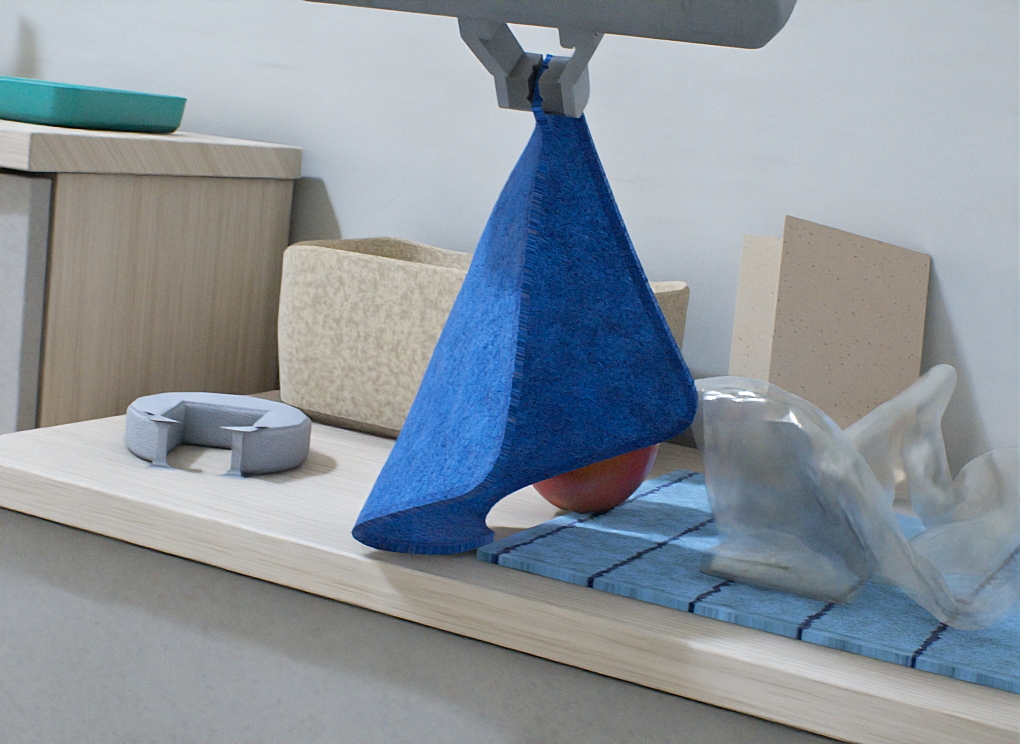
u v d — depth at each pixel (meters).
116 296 0.996
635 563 0.714
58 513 0.770
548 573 0.691
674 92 1.013
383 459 0.884
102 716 0.785
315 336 0.945
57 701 0.797
